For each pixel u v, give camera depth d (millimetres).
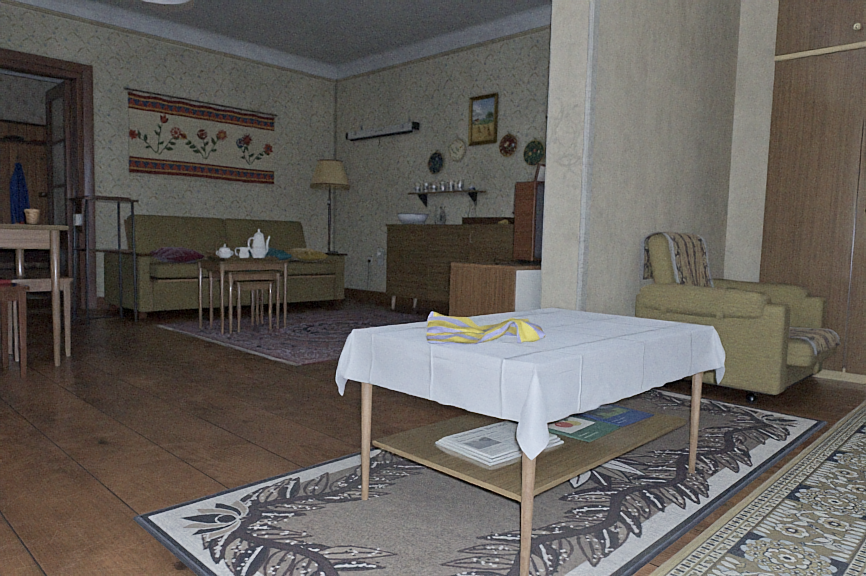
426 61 6432
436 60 6331
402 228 6128
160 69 6029
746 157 4321
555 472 1503
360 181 7250
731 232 4410
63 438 2179
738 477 1962
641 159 3438
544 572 1370
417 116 6554
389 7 5489
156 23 5963
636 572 1391
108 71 5702
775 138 3650
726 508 1742
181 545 1446
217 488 1788
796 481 1941
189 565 1364
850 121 3389
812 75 3506
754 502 1773
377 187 7045
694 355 1874
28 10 5230
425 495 1762
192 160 6313
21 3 5192
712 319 2960
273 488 1783
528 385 1290
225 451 2092
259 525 1555
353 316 5642
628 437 1788
